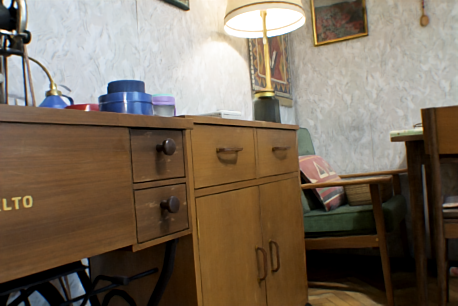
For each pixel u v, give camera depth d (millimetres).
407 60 2127
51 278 528
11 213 474
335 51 2346
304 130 2276
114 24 1242
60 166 538
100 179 595
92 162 585
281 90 2313
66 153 547
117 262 1027
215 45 1745
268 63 1681
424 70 2082
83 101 1122
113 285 722
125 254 1009
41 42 1017
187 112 1538
